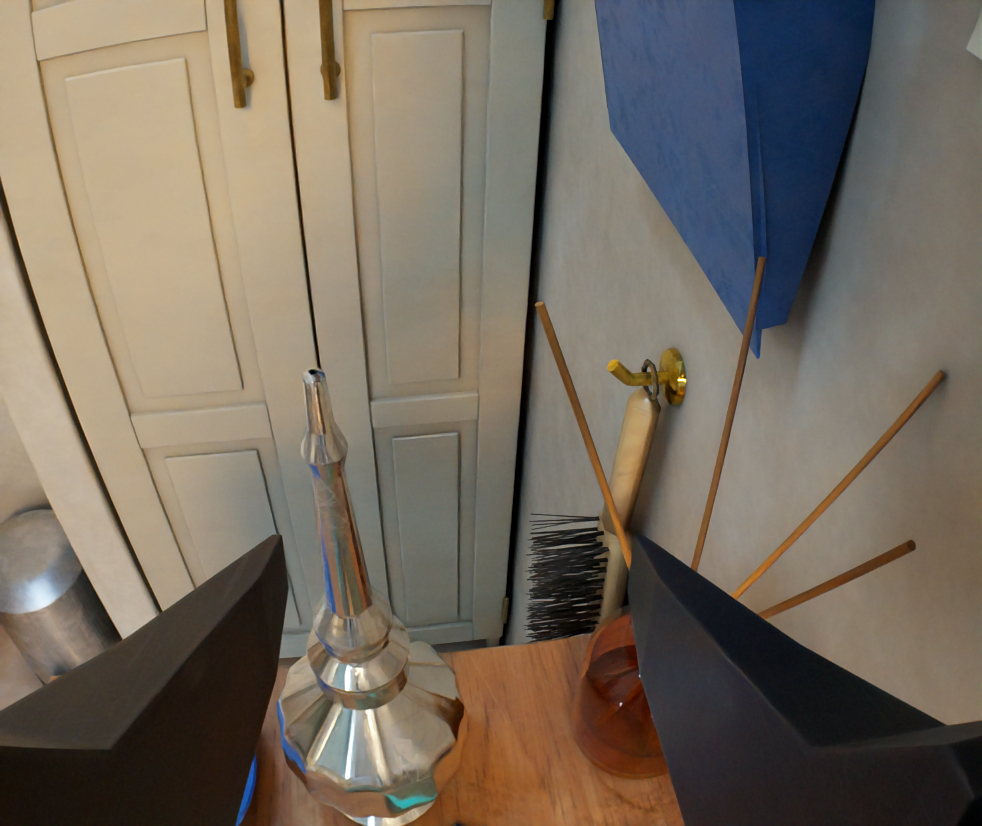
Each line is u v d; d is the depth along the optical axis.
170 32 0.588
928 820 0.050
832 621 0.309
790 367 0.334
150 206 0.695
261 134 0.668
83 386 0.814
